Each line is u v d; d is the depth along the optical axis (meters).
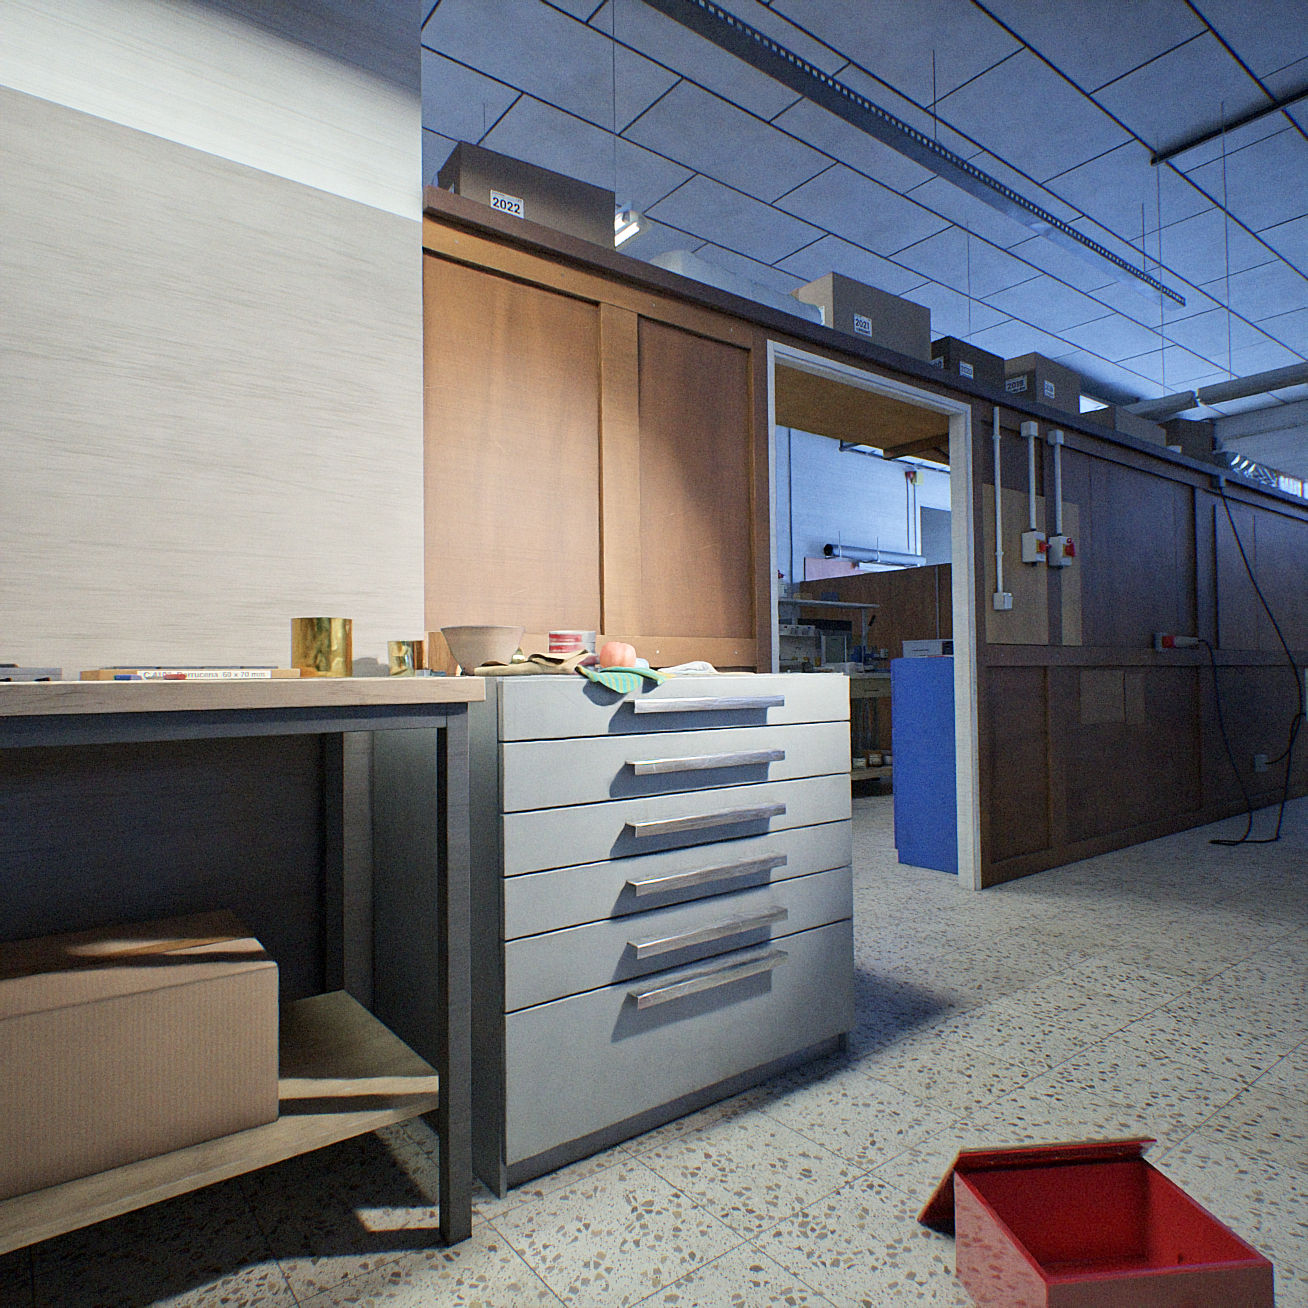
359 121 2.013
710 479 2.680
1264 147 5.169
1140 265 6.658
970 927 2.983
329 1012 1.726
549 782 1.514
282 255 1.899
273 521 1.872
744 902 1.792
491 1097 1.483
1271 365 8.887
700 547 2.647
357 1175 1.534
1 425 1.587
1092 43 4.297
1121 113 4.836
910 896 3.406
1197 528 4.940
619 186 5.503
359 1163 1.572
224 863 1.795
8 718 1.019
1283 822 4.953
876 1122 1.695
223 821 1.796
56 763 1.624
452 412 2.156
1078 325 7.812
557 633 1.982
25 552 1.604
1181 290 7.107
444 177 2.463
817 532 11.188
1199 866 3.869
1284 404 10.187
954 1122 1.691
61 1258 1.321
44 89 1.641
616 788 1.601
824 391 3.541
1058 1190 1.269
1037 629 3.823
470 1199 1.359
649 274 2.486
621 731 1.612
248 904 1.821
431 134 4.957
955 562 3.568
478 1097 1.522
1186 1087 1.822
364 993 1.965
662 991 1.611
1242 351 8.486
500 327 2.245
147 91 1.747
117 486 1.696
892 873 3.801
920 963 2.619
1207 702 4.960
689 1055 1.691
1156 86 4.615
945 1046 2.036
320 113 1.958
